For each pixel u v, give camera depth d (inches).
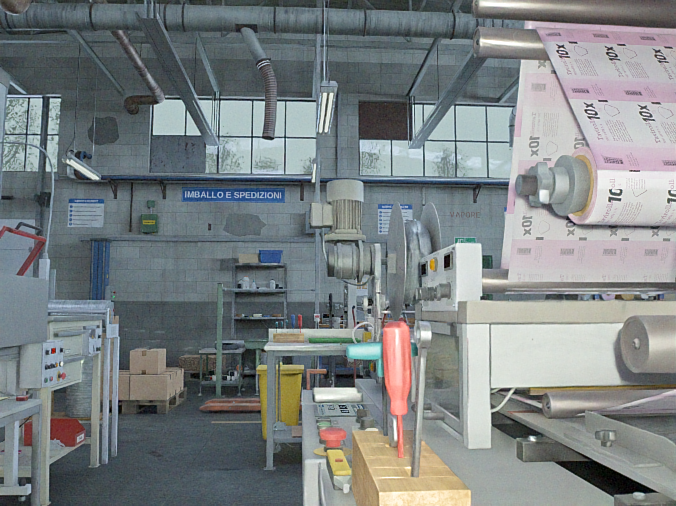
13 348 120.47
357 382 74.38
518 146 47.74
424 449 25.28
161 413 257.19
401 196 434.02
